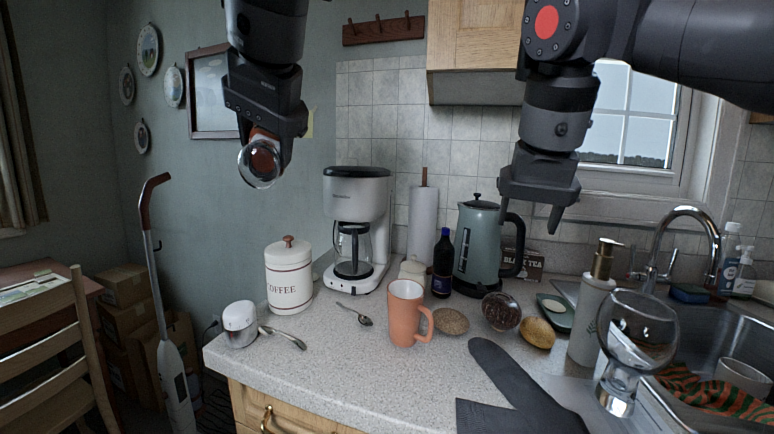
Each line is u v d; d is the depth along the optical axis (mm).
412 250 763
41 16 959
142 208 780
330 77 905
